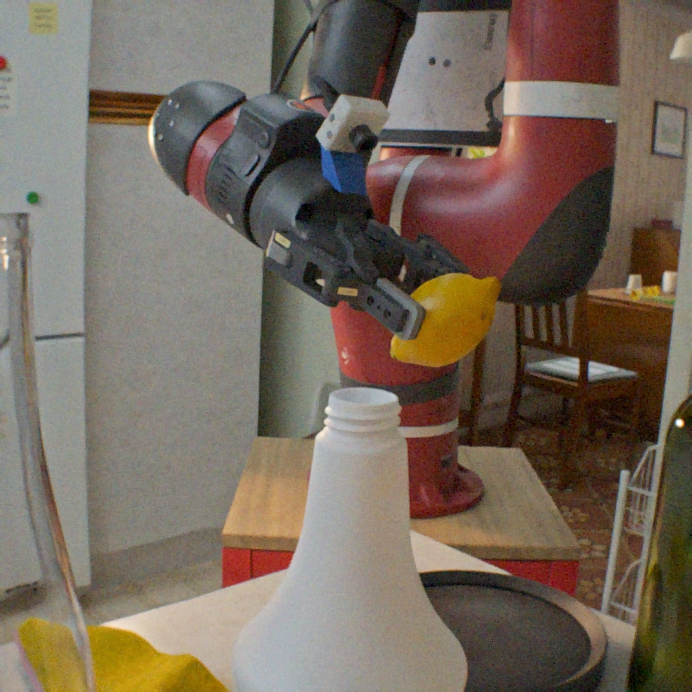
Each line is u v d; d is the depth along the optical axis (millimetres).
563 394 3630
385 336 956
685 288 1858
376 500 310
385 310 505
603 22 741
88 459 2389
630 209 5045
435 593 665
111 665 547
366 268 520
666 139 5186
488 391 4334
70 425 2242
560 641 596
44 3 1989
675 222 5203
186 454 2605
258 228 602
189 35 2363
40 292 2126
